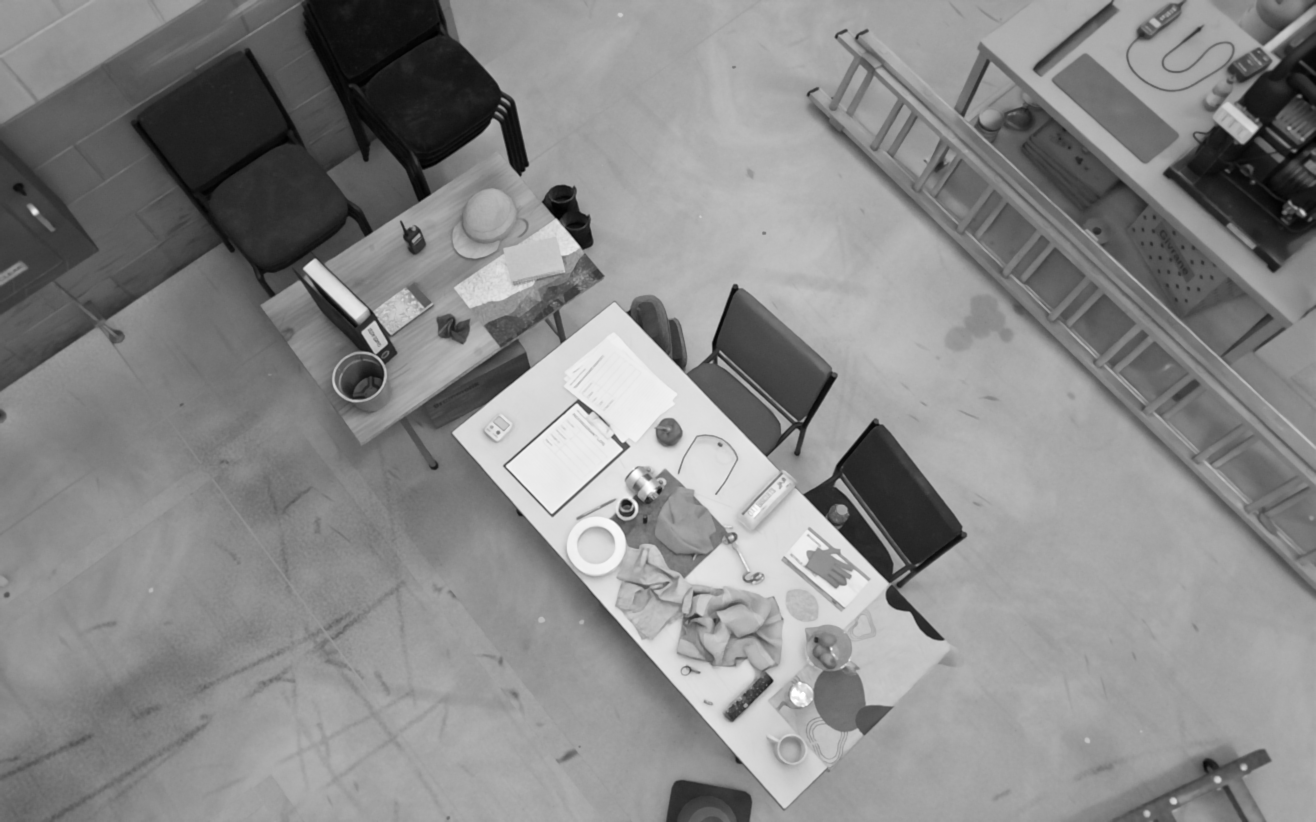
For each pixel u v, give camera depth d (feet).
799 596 10.758
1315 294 11.658
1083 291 14.468
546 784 12.470
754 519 10.831
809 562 10.630
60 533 13.357
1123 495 13.588
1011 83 14.649
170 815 12.341
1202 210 11.970
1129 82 12.488
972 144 13.700
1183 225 11.929
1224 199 11.829
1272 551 13.375
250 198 12.453
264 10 12.050
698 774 12.514
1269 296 11.647
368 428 11.291
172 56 11.685
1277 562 13.332
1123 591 13.208
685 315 14.324
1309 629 13.077
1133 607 13.148
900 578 13.242
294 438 13.759
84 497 13.502
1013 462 13.715
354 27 12.204
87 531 13.367
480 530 13.400
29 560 13.250
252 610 13.075
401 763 12.533
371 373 11.391
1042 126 13.927
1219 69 12.538
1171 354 12.892
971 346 14.209
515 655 12.925
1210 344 13.403
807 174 15.002
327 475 13.609
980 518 13.484
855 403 13.951
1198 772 12.553
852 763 12.562
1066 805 12.431
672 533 10.797
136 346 14.141
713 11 15.847
